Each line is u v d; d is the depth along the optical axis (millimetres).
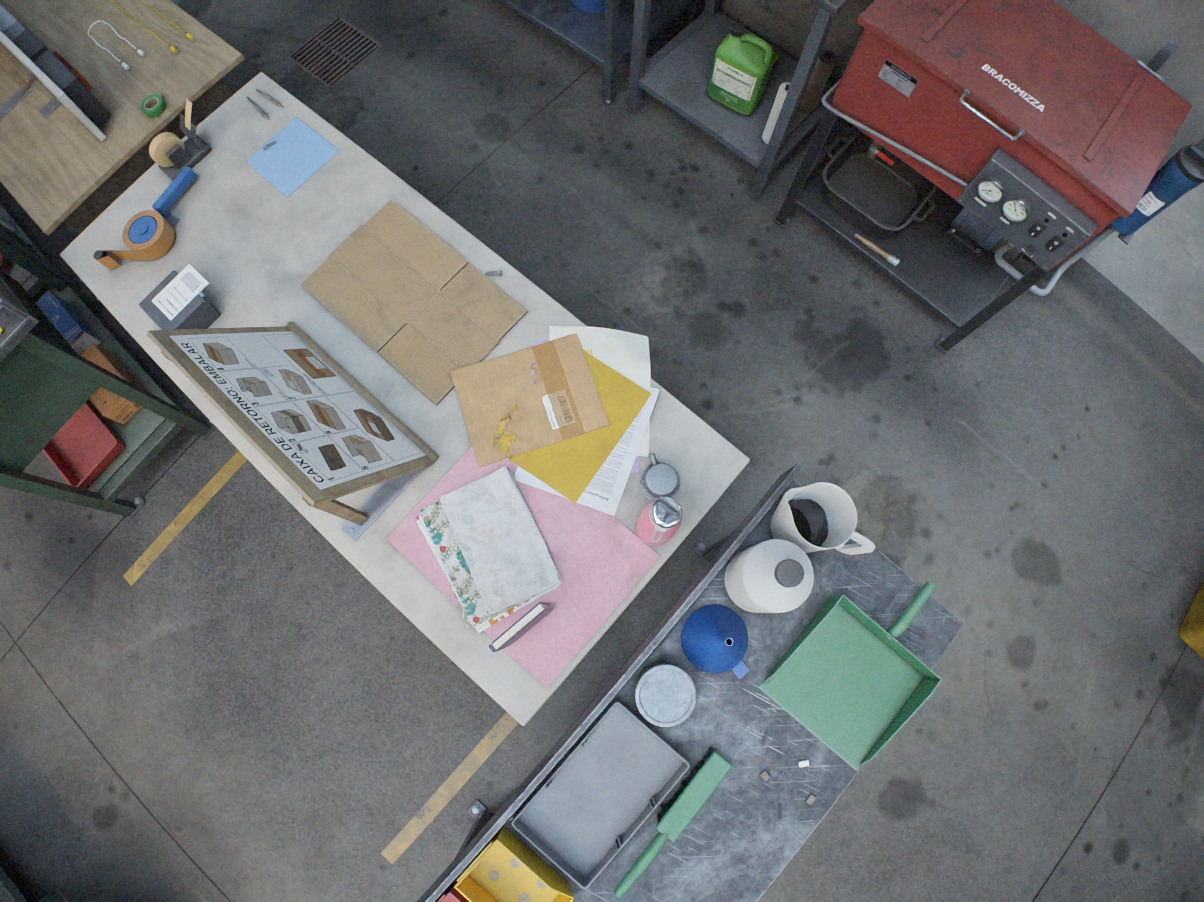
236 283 1387
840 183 2169
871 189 2166
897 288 2260
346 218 1425
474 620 1223
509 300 1373
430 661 1958
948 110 1486
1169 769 1886
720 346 2200
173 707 1910
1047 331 2234
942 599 2015
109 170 1439
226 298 1379
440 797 1867
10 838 1794
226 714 1909
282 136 1476
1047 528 2069
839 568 1161
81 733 1881
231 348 1161
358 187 1444
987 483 2102
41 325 1585
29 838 1797
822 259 2281
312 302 1377
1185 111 1400
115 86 1498
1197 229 2360
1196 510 2088
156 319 1286
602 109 2418
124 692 1916
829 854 1839
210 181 1449
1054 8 1463
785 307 2236
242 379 1110
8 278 1653
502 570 1241
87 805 1830
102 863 1791
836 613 1140
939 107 1497
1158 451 2136
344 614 1986
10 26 1426
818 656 1123
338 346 1354
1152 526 2074
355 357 1349
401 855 1827
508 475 1268
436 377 1332
